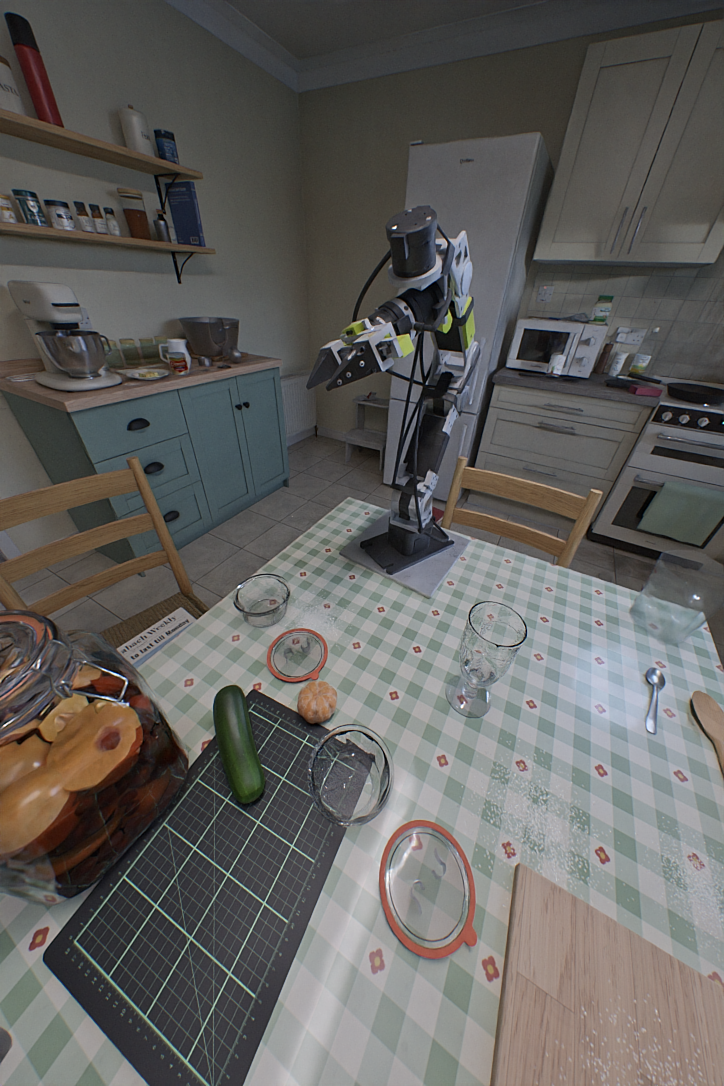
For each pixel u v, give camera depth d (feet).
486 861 1.302
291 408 9.850
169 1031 0.973
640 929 1.179
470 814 1.416
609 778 1.546
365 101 6.962
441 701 1.799
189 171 5.515
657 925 1.189
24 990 1.023
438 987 1.062
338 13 5.658
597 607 2.397
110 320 5.776
